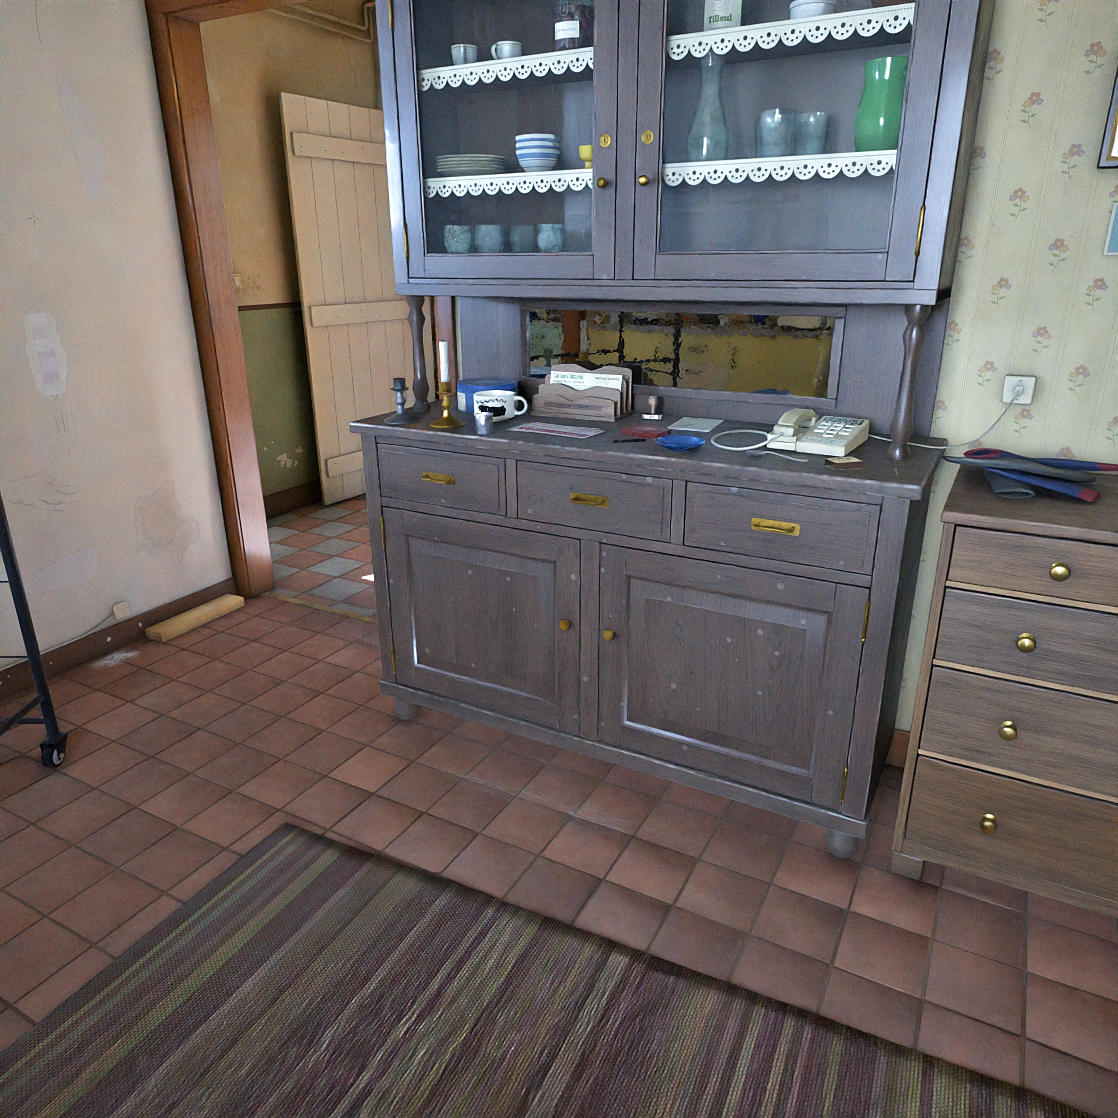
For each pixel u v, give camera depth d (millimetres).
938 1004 1532
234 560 3334
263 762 2278
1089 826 1612
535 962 1618
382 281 4632
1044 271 1750
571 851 1929
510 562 2088
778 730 1859
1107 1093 1367
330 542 4032
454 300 2478
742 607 1814
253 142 3968
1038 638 1553
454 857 1914
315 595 3404
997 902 1768
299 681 2712
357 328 4540
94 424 2751
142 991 1562
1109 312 1718
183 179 2841
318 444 4463
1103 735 1549
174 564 3108
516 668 2179
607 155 1810
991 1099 1352
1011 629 1571
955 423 1921
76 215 2593
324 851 1925
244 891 1806
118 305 2758
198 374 3068
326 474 4543
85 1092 1374
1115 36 1584
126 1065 1419
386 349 4752
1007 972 1597
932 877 1841
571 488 1923
